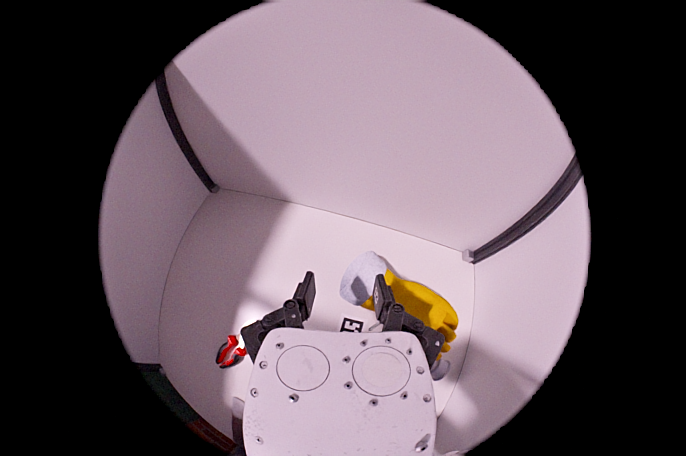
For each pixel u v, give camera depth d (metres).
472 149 0.122
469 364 0.166
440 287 0.291
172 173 0.195
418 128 0.137
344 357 0.057
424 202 0.247
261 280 0.281
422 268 0.312
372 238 0.342
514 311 0.121
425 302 0.201
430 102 0.099
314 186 0.301
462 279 0.299
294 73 0.097
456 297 0.277
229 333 0.212
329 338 0.070
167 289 0.209
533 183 0.078
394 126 0.148
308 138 0.198
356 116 0.150
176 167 0.203
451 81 0.061
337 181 0.272
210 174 0.341
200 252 0.291
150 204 0.135
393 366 0.050
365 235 0.344
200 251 0.293
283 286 0.280
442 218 0.263
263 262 0.300
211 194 0.396
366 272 0.230
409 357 0.055
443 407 0.121
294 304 0.103
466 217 0.231
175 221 0.261
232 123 0.170
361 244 0.333
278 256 0.309
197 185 0.327
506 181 0.121
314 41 0.052
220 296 0.249
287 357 0.054
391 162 0.201
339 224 0.355
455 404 0.101
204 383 0.106
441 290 0.287
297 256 0.312
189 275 0.254
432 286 0.292
